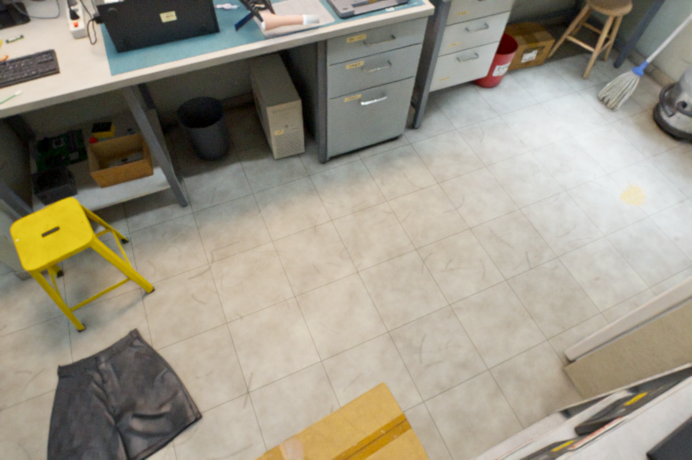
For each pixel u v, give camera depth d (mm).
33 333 1825
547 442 1182
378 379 1780
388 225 2199
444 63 2253
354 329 1893
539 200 2326
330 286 2001
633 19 2949
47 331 1833
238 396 1722
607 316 1971
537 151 2525
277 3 1754
